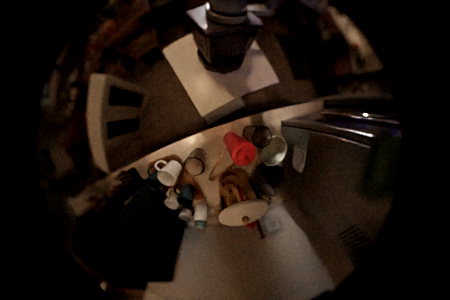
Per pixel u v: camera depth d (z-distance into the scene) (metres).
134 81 0.795
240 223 0.226
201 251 0.282
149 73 0.796
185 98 1.008
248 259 0.194
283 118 0.289
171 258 0.173
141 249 0.110
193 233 0.408
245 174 0.317
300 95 0.986
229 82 0.324
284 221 0.302
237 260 0.204
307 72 0.790
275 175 0.276
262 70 0.297
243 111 1.105
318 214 0.124
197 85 0.323
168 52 0.238
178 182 0.372
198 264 0.205
